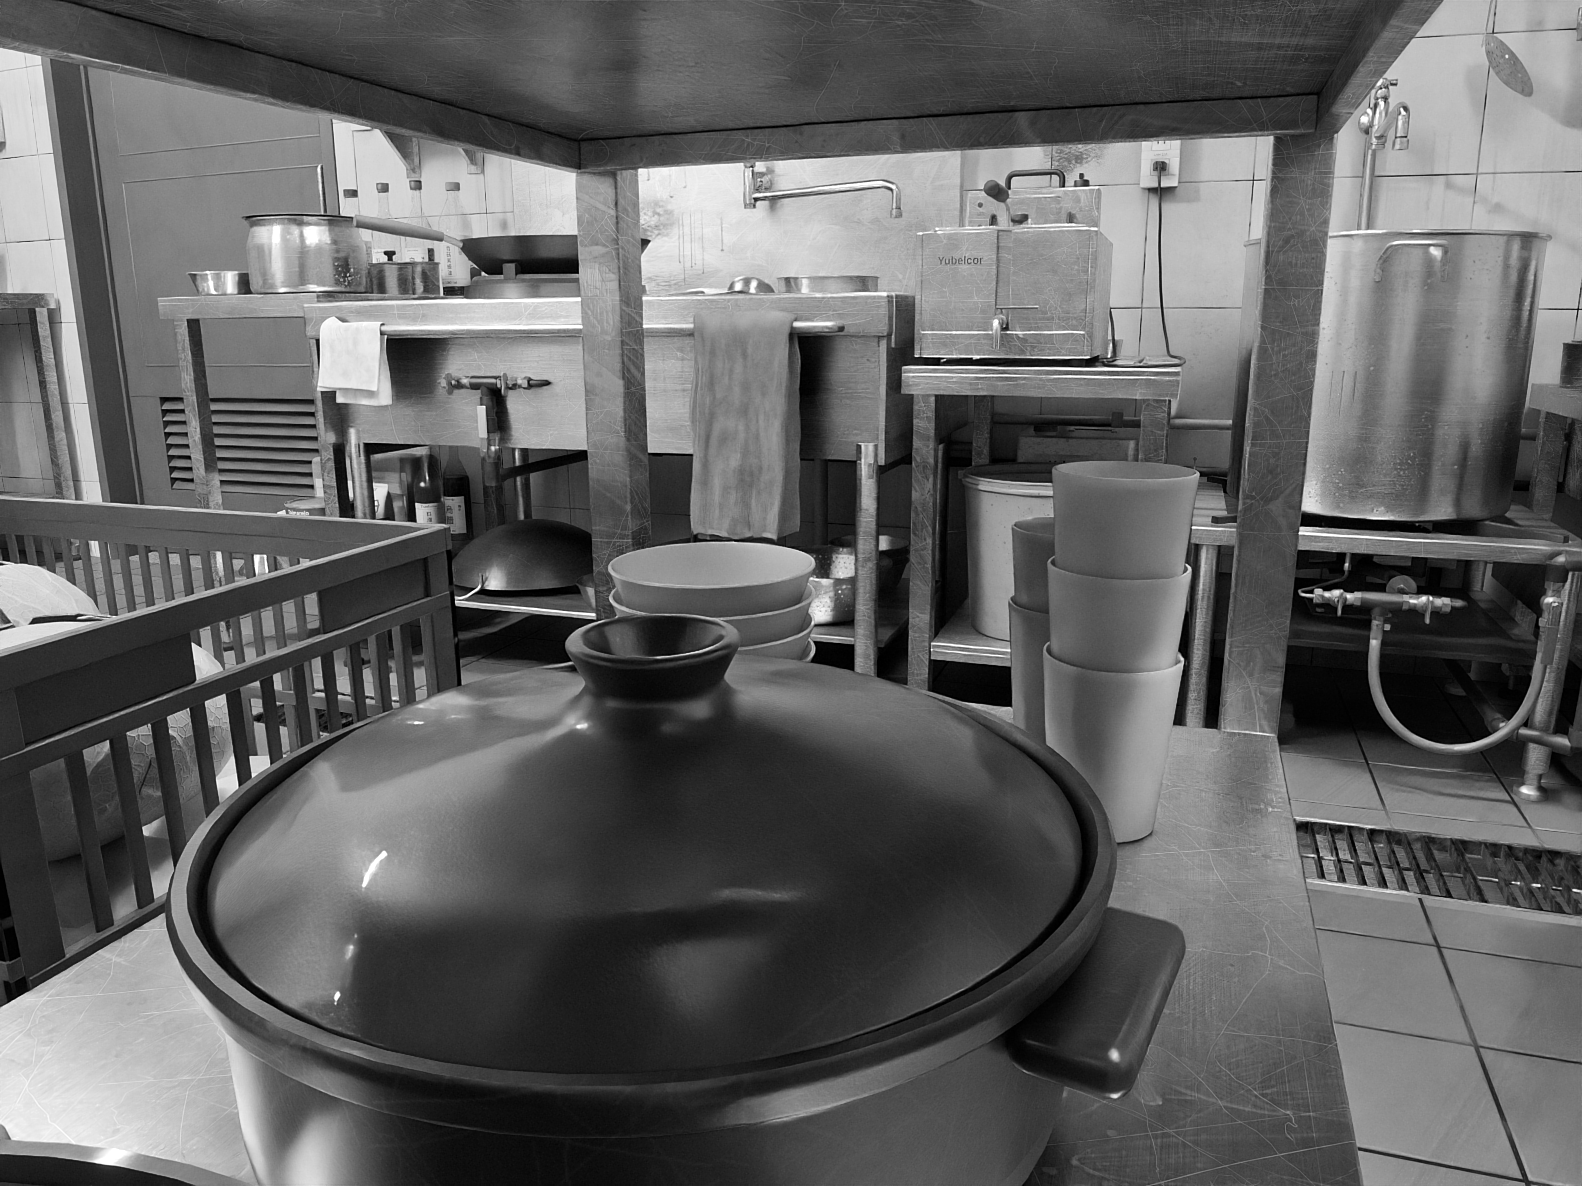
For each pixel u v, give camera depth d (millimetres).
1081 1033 248
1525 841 1559
